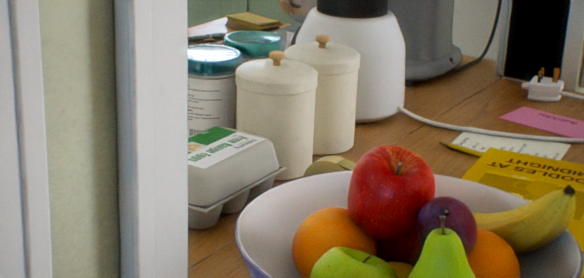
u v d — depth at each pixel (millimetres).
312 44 1287
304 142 1186
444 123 1410
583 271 980
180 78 667
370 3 1362
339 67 1235
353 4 1358
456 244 766
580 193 1105
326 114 1253
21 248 573
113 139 645
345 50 1269
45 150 569
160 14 635
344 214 868
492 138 1353
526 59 1611
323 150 1269
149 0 619
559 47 1577
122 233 666
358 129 1374
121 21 615
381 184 821
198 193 1024
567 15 1557
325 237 848
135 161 642
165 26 641
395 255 874
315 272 800
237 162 1064
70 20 589
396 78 1395
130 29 613
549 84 1518
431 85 1589
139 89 628
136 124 634
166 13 640
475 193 947
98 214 648
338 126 1265
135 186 648
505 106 1495
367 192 828
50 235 588
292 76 1154
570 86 1584
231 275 956
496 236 842
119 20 616
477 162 1185
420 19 1586
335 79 1240
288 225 925
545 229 840
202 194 1024
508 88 1585
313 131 1209
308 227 861
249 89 1156
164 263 696
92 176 635
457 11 2606
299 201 940
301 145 1184
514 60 1623
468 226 794
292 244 877
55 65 586
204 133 1133
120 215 663
